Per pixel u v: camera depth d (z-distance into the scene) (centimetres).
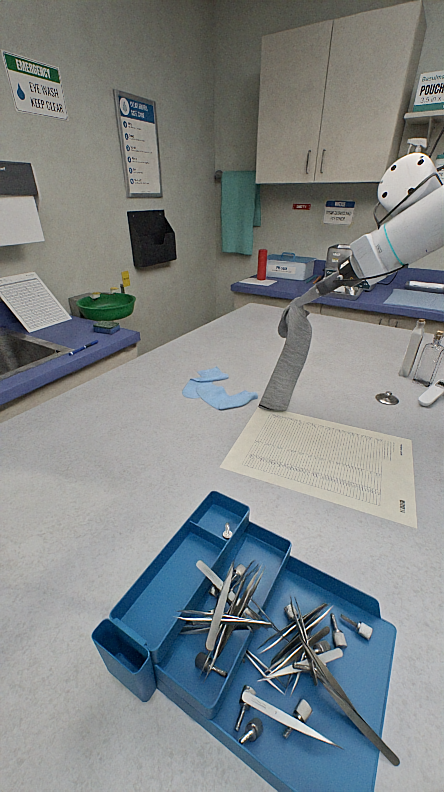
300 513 67.6
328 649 45.7
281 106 185.6
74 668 45.5
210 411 99.2
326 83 171.4
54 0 135.4
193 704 38.0
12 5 124.5
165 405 102.1
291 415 97.4
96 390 109.9
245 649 42.6
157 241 219.5
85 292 184.1
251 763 36.6
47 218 156.1
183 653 43.1
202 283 276.9
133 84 175.3
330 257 202.0
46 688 43.7
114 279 198.6
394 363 127.2
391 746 39.1
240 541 56.9
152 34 176.9
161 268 230.4
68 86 148.5
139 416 97.0
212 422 94.5
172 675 41.1
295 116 184.4
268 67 180.8
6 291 144.5
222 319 171.7
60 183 156.9
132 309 171.6
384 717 40.8
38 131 143.2
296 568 55.4
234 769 37.6
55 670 45.4
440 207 59.2
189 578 47.9
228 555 51.0
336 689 40.9
